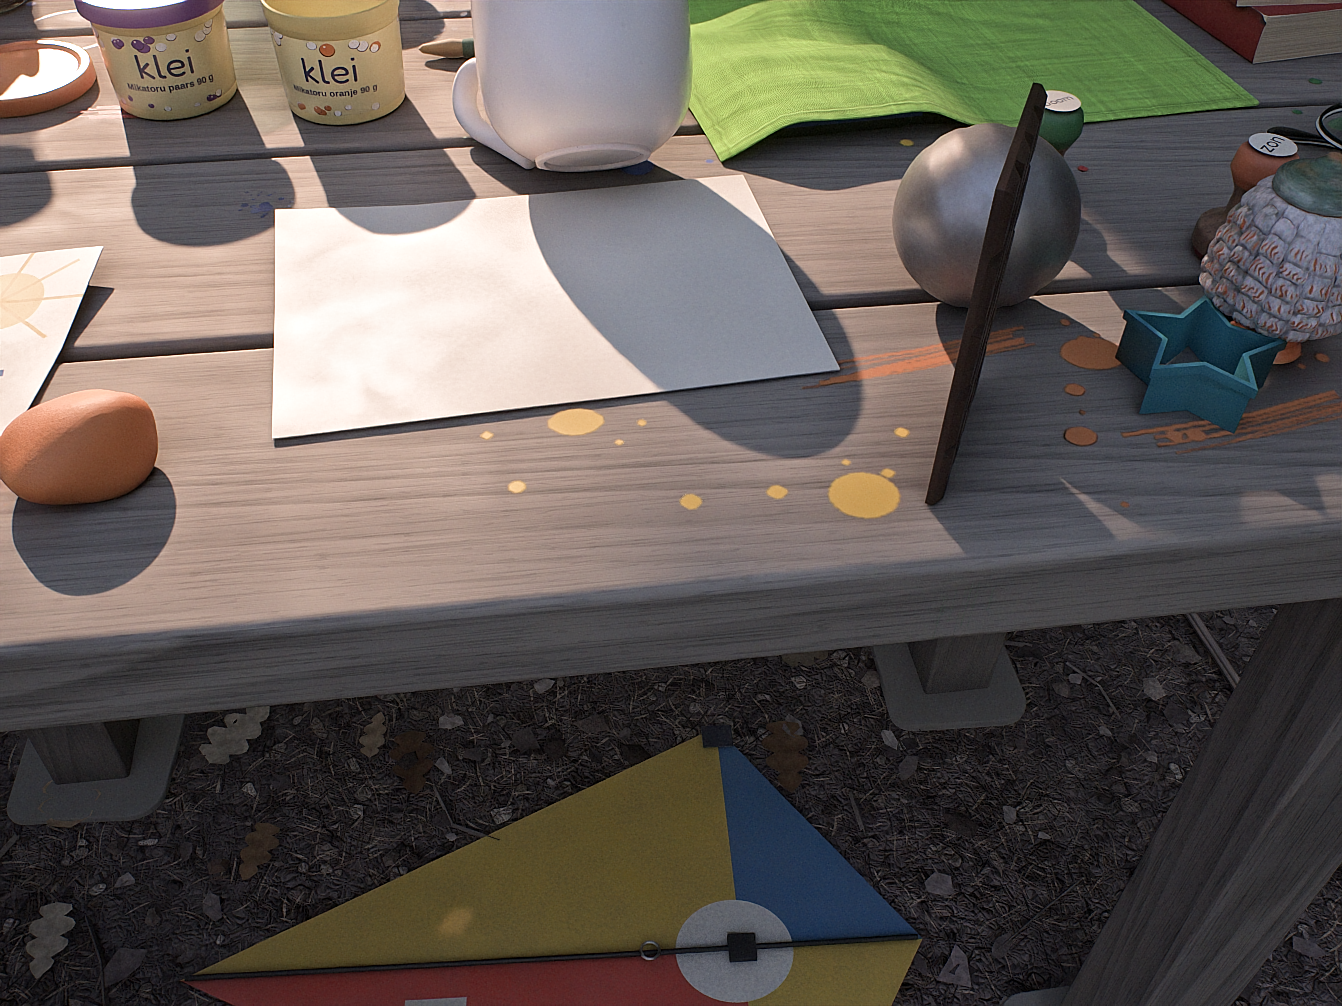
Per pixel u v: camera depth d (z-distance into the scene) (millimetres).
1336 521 422
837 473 434
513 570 398
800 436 448
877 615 417
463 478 429
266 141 596
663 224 544
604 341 483
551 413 454
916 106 596
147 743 1219
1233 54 686
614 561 402
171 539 405
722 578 398
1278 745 664
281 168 577
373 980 1054
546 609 392
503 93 521
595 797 1188
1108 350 487
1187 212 564
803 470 435
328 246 526
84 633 377
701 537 410
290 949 1072
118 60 587
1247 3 669
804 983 1060
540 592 392
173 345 482
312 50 577
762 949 1080
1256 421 458
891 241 541
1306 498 429
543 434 446
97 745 1150
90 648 376
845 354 483
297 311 493
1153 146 608
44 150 586
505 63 516
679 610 401
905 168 587
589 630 401
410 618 386
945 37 689
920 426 453
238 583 392
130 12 563
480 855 1141
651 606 397
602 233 538
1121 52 680
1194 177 587
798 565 402
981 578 411
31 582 391
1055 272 475
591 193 562
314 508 417
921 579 407
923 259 474
